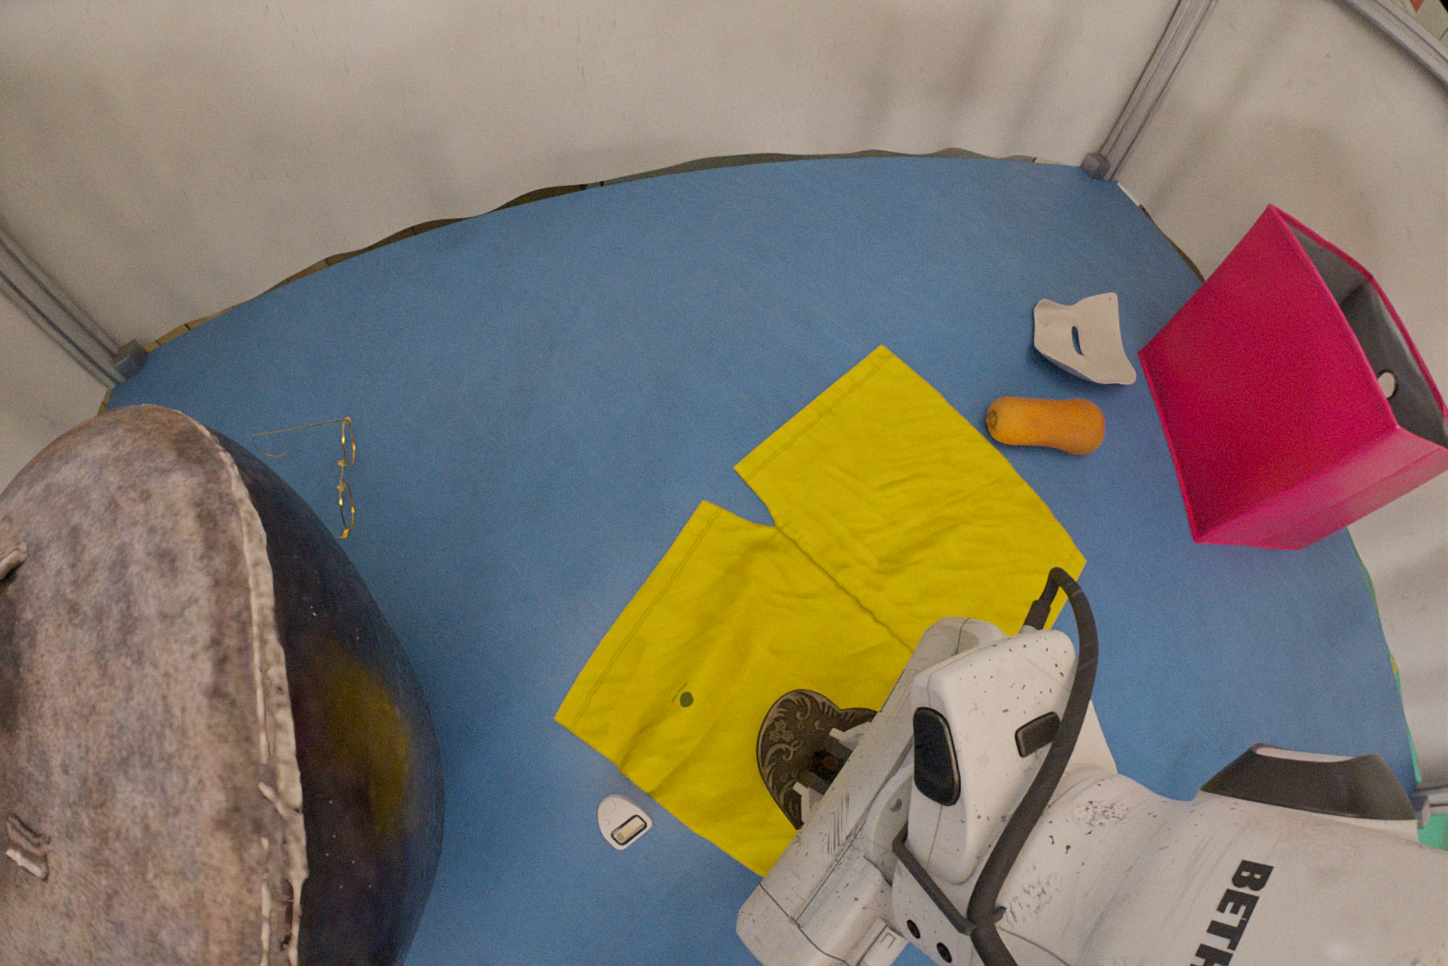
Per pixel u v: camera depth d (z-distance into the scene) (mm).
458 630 415
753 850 356
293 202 497
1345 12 214
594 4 424
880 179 676
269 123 394
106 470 134
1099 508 482
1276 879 56
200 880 89
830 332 550
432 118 476
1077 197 721
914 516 468
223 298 543
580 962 315
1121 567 457
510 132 546
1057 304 563
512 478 471
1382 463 259
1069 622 434
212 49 288
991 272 610
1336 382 276
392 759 170
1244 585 451
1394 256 319
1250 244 359
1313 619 433
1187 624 433
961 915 113
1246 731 383
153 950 72
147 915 75
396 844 155
